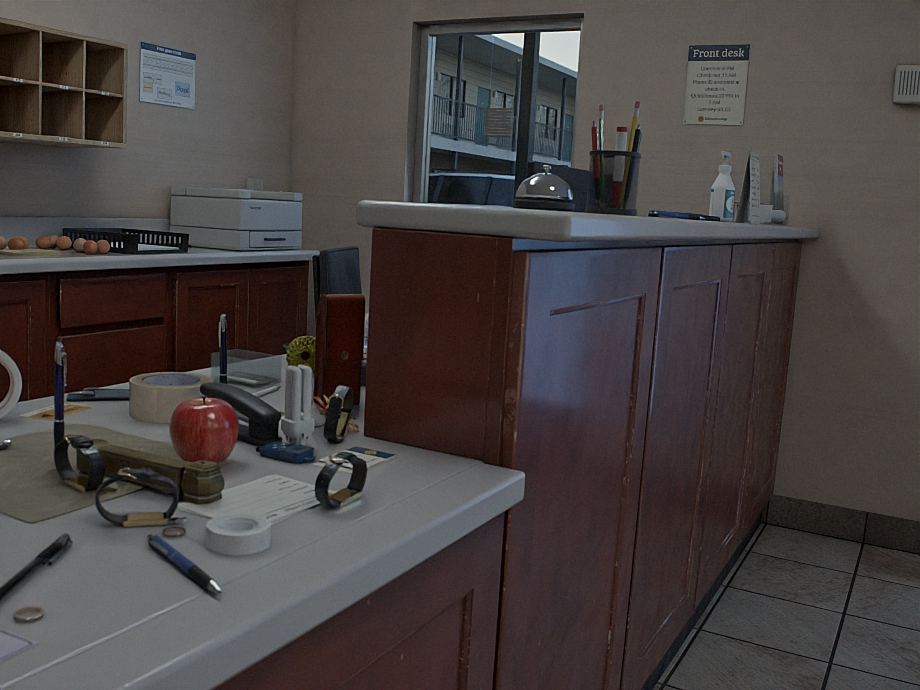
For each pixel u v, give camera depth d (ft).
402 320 3.723
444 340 3.636
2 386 8.067
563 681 4.537
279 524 2.780
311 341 5.117
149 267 9.321
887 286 9.615
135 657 1.924
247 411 3.652
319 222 13.202
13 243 8.694
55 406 3.132
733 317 7.158
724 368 6.969
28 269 8.043
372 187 12.689
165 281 9.719
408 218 3.657
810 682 6.850
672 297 5.443
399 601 2.885
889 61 9.359
